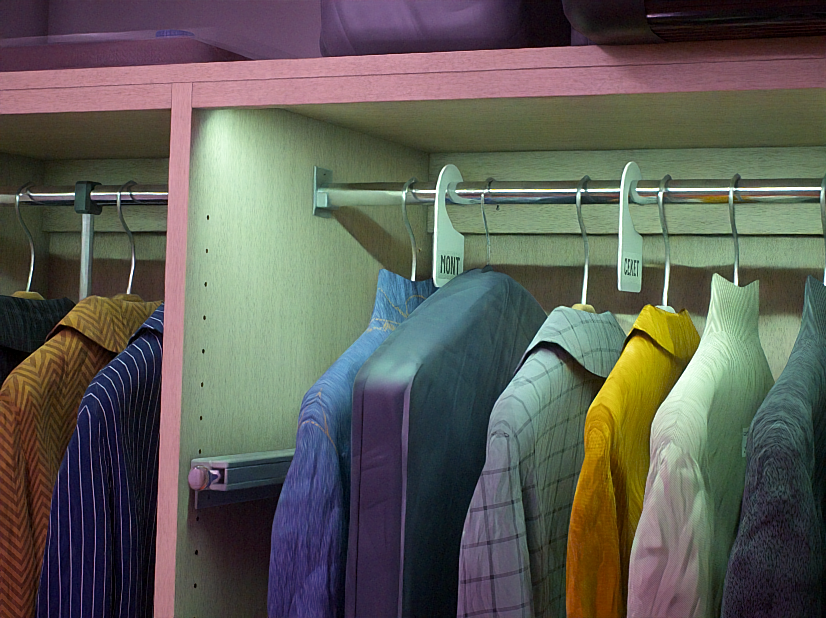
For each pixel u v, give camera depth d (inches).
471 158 78.65
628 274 63.05
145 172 86.24
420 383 56.81
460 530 60.47
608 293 76.39
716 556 55.04
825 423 57.85
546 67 53.77
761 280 73.48
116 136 76.93
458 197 66.04
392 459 56.24
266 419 65.08
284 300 66.25
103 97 60.90
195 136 59.63
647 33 50.57
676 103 60.62
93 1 89.26
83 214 73.70
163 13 87.38
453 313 60.63
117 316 70.79
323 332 69.54
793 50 50.46
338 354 70.91
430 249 80.02
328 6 59.73
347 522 60.28
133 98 60.35
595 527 54.76
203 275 60.38
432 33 58.11
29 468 65.55
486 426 62.66
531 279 77.97
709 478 54.86
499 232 77.98
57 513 62.44
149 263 86.80
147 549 67.45
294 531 58.27
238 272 62.76
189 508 59.84
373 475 56.46
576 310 62.26
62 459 68.24
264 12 84.84
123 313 71.26
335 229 70.36
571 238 77.21
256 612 64.68
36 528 65.48
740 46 51.15
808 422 53.05
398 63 55.97
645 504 53.42
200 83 59.19
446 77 55.22
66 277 88.97
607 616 55.31
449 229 66.45
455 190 66.05
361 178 72.63
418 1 58.28
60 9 90.14
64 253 89.07
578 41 55.53
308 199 67.98
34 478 65.50
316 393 59.77
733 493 61.77
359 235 72.58
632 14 49.77
